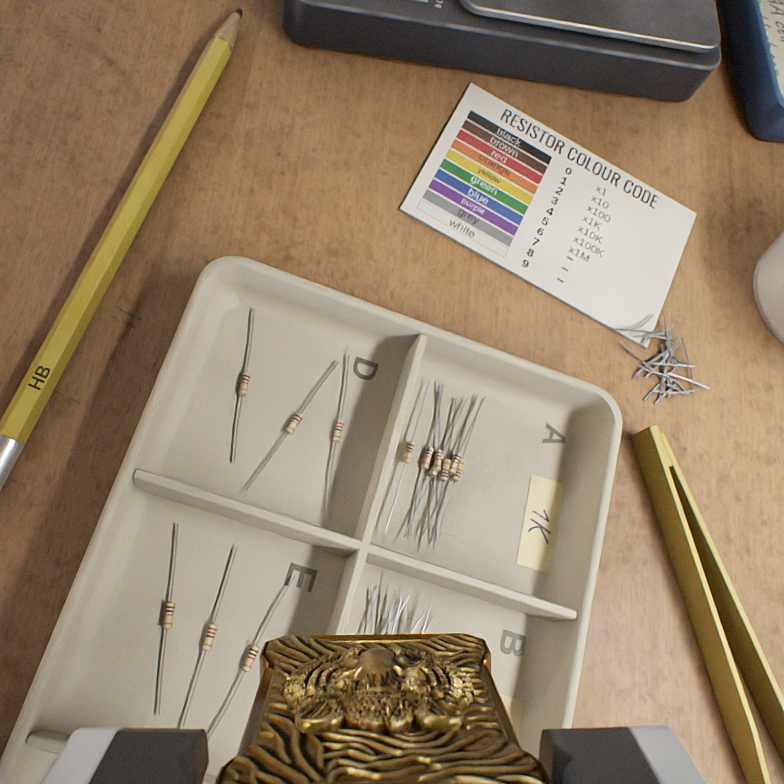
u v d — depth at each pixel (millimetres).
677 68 260
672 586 223
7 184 213
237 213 226
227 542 194
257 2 250
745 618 214
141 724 178
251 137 235
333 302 206
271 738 93
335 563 199
